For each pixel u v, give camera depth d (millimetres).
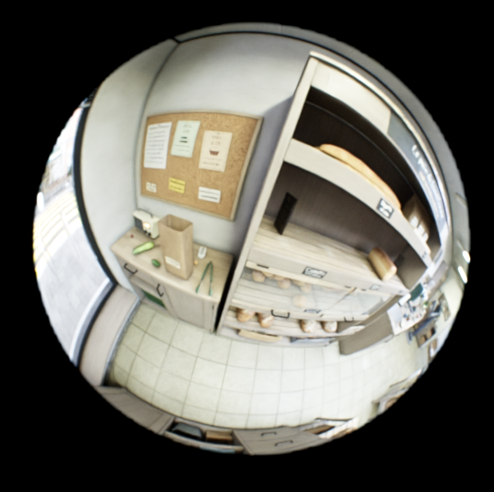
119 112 227
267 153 575
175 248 532
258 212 359
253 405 561
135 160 611
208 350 997
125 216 728
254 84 351
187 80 308
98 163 311
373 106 118
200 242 944
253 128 499
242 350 1092
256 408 529
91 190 337
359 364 919
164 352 800
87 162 222
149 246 715
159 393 390
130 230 782
